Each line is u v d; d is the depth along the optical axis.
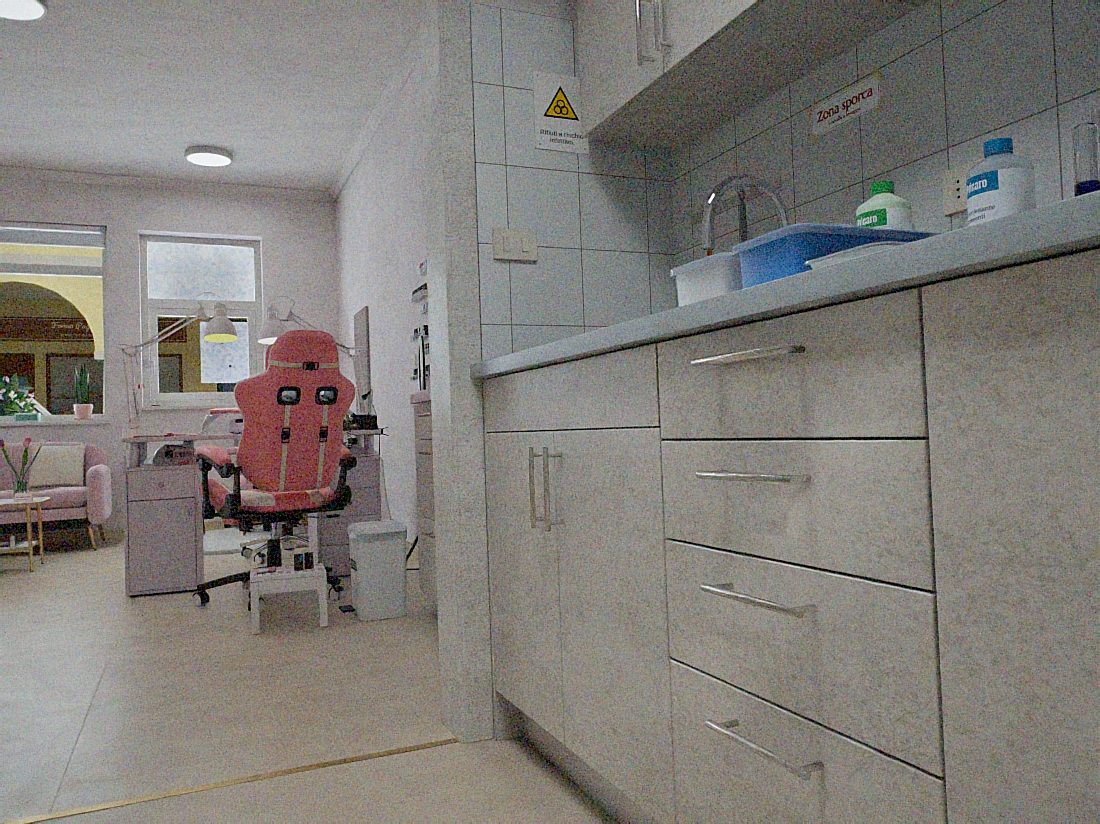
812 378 0.953
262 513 3.638
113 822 1.633
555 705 1.656
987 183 1.202
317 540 4.347
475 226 2.040
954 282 0.774
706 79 1.779
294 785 1.777
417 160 4.766
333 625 3.275
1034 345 0.702
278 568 3.342
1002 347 0.730
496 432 2.001
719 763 1.140
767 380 1.028
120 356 6.698
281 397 3.479
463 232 2.027
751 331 1.055
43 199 6.530
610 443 1.415
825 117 1.723
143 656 2.902
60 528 5.781
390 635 3.078
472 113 2.049
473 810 1.629
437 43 2.035
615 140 2.138
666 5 1.728
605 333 1.358
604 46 1.985
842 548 0.915
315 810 1.654
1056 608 0.690
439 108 2.031
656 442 1.276
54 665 2.825
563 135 2.148
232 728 2.143
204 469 3.746
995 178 1.195
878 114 1.593
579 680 1.550
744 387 1.070
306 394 3.547
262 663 2.756
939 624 0.798
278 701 2.350
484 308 2.047
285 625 3.306
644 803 1.334
